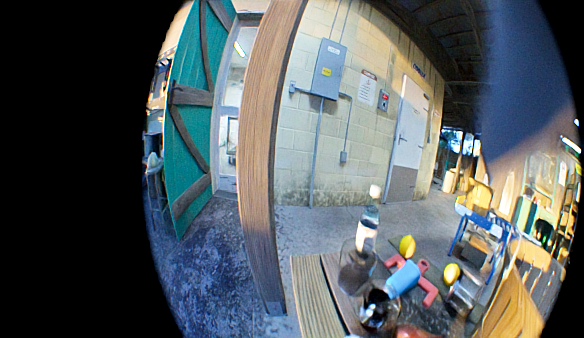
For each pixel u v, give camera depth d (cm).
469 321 18.2
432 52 244.5
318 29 130.0
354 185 209.1
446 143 978.1
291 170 155.5
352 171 202.1
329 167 182.0
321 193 183.2
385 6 157.9
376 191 39.2
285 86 130.2
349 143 190.1
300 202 169.3
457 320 19.8
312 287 27.7
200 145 63.9
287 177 154.0
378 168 227.4
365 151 206.9
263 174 37.0
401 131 231.7
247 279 55.0
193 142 49.3
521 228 107.0
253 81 28.9
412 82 223.6
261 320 38.8
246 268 61.4
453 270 31.4
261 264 40.3
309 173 168.9
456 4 117.3
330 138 174.3
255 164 34.9
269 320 41.9
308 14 116.6
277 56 31.1
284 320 47.2
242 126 30.0
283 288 60.7
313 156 162.9
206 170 78.1
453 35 203.5
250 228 36.4
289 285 70.4
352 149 194.7
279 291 46.5
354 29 153.1
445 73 287.8
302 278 29.0
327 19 131.1
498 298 7.9
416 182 296.6
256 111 31.8
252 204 36.0
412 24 198.7
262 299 41.6
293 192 161.7
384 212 219.6
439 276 37.1
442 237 172.6
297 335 42.9
